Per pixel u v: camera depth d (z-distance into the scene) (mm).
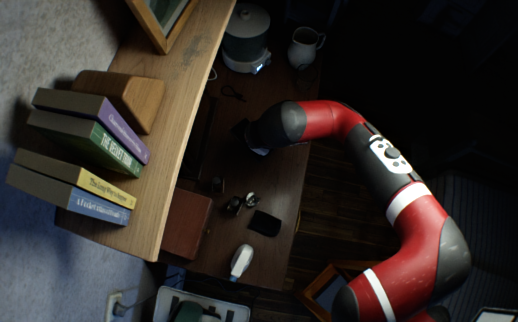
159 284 1170
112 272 669
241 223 939
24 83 273
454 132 1802
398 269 357
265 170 988
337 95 2060
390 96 2088
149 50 487
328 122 615
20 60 252
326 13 1968
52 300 395
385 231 1817
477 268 1192
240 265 685
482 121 1584
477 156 1510
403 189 437
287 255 918
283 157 1002
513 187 1439
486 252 1241
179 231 845
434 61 2232
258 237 930
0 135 250
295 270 1735
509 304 1127
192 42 493
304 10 2041
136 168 407
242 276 895
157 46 459
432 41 2303
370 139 530
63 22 310
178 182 964
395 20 2331
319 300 1456
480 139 1545
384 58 2186
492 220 1292
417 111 2065
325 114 612
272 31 2189
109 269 649
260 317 1649
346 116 604
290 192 972
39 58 288
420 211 400
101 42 427
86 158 377
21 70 260
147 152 424
